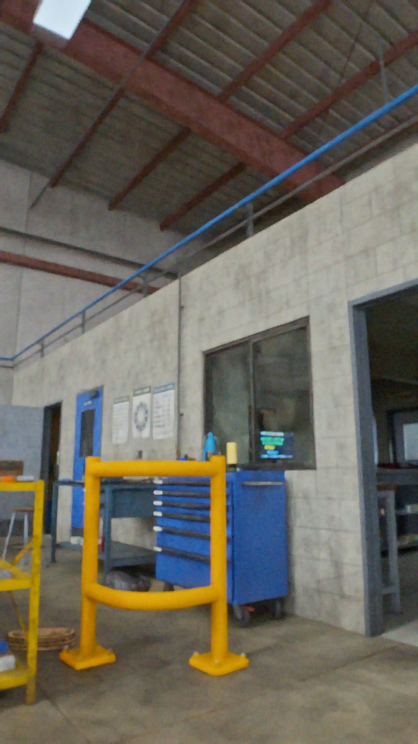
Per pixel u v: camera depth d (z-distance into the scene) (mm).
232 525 3264
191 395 4835
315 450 3523
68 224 11616
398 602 3447
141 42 7813
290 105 8928
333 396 3416
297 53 7833
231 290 4505
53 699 2127
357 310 3387
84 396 7014
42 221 11244
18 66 8365
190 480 3689
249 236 4380
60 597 3960
